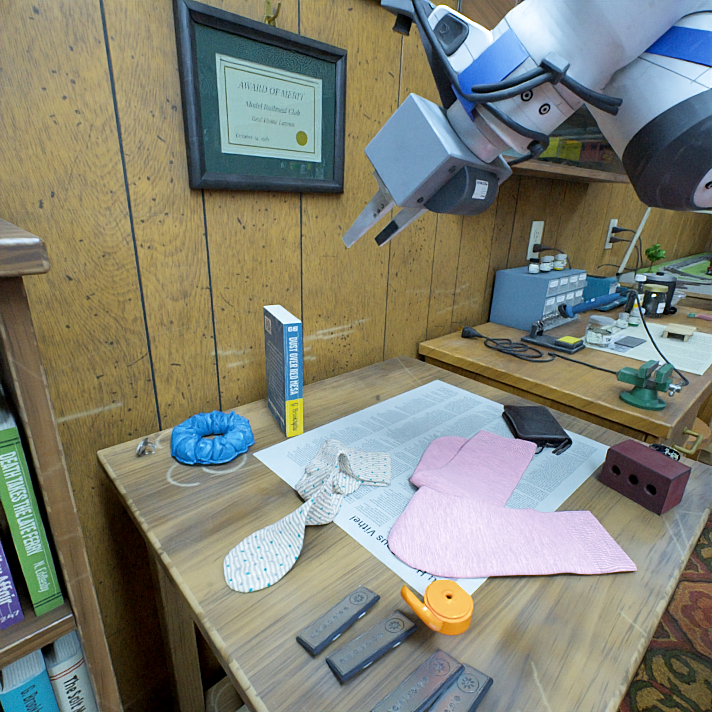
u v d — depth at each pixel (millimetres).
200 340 691
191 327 675
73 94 501
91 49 501
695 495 550
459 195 362
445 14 341
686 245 2720
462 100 328
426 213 974
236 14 582
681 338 1162
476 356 983
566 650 354
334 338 889
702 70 288
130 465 570
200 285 666
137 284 605
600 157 1221
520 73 307
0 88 459
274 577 406
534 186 1262
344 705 310
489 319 1299
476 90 317
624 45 288
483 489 528
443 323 1140
